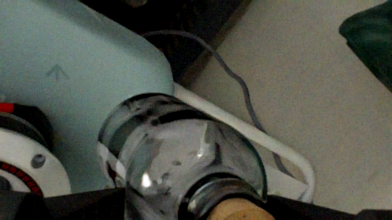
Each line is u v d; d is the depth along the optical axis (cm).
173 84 41.6
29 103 40.1
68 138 42.1
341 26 66.4
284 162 81.9
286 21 97.6
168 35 121.7
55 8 36.9
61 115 41.0
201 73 115.0
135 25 133.7
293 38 93.6
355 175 69.9
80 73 39.3
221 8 109.2
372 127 71.0
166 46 121.2
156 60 40.3
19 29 37.0
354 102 75.5
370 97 73.5
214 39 114.9
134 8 130.9
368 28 62.8
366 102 73.7
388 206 63.9
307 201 51.7
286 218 14.0
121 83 40.2
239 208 12.9
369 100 73.4
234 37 110.2
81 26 37.6
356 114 74.2
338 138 75.1
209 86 110.0
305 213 12.8
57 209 11.7
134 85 40.4
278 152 48.5
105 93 40.4
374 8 66.2
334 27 86.0
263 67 97.2
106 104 40.9
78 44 38.1
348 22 65.7
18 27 37.0
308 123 81.3
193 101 45.0
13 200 8.9
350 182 70.1
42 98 40.0
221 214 13.1
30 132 37.7
